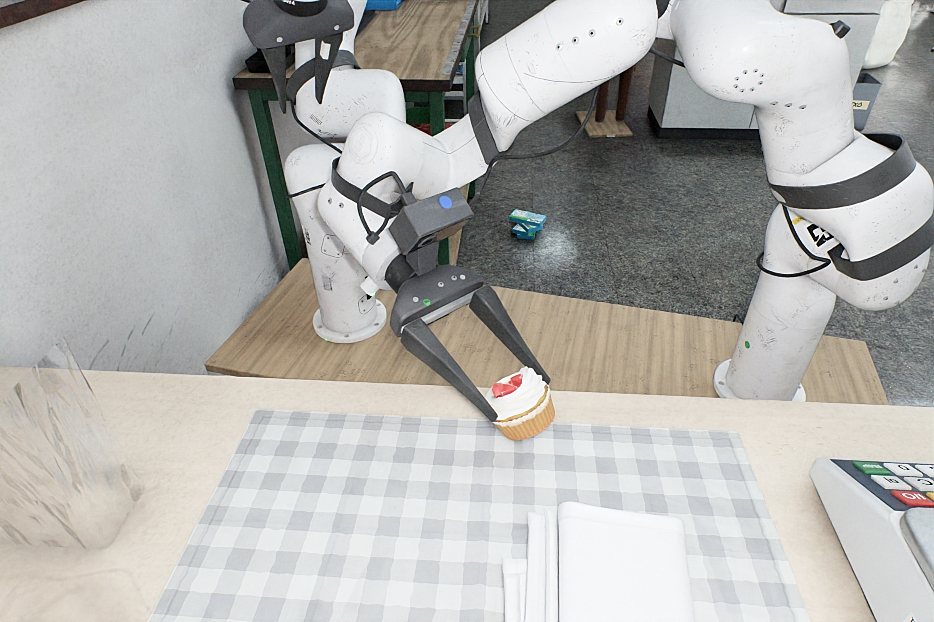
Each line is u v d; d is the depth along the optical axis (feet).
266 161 5.402
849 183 1.828
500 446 2.005
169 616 1.569
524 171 10.346
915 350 6.527
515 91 1.810
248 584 1.635
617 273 7.797
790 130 1.893
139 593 1.623
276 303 3.527
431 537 1.740
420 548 1.712
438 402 2.176
